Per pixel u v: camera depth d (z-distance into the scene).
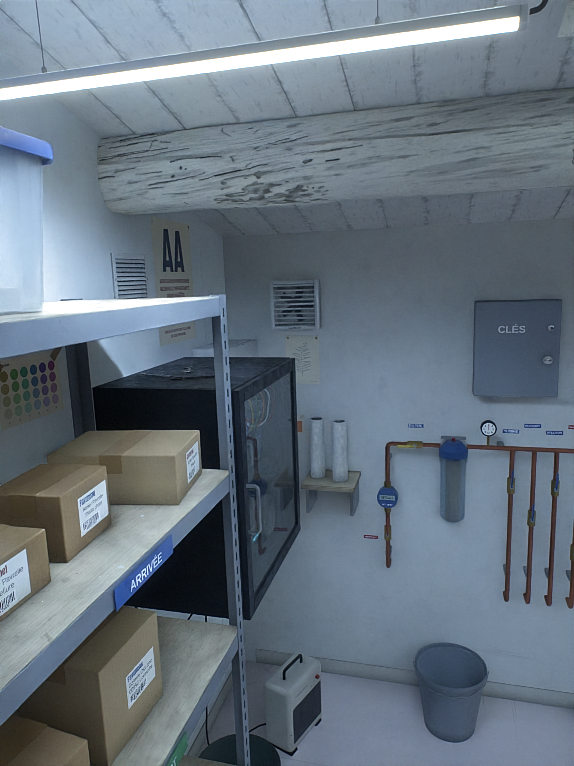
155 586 1.614
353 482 2.346
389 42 0.822
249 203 1.551
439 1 1.027
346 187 1.435
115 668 1.080
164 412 1.507
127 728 1.123
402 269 2.283
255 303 2.464
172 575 1.593
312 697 2.318
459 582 2.455
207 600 1.578
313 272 2.376
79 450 1.241
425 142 1.340
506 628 2.438
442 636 2.519
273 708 2.231
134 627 1.163
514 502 2.335
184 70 0.904
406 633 2.560
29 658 0.727
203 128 1.499
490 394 2.193
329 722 2.397
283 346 2.466
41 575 0.889
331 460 2.504
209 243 2.313
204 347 2.200
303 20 1.087
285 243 2.384
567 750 2.217
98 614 0.862
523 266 2.168
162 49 1.187
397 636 2.574
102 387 1.544
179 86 1.321
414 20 0.804
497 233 2.170
